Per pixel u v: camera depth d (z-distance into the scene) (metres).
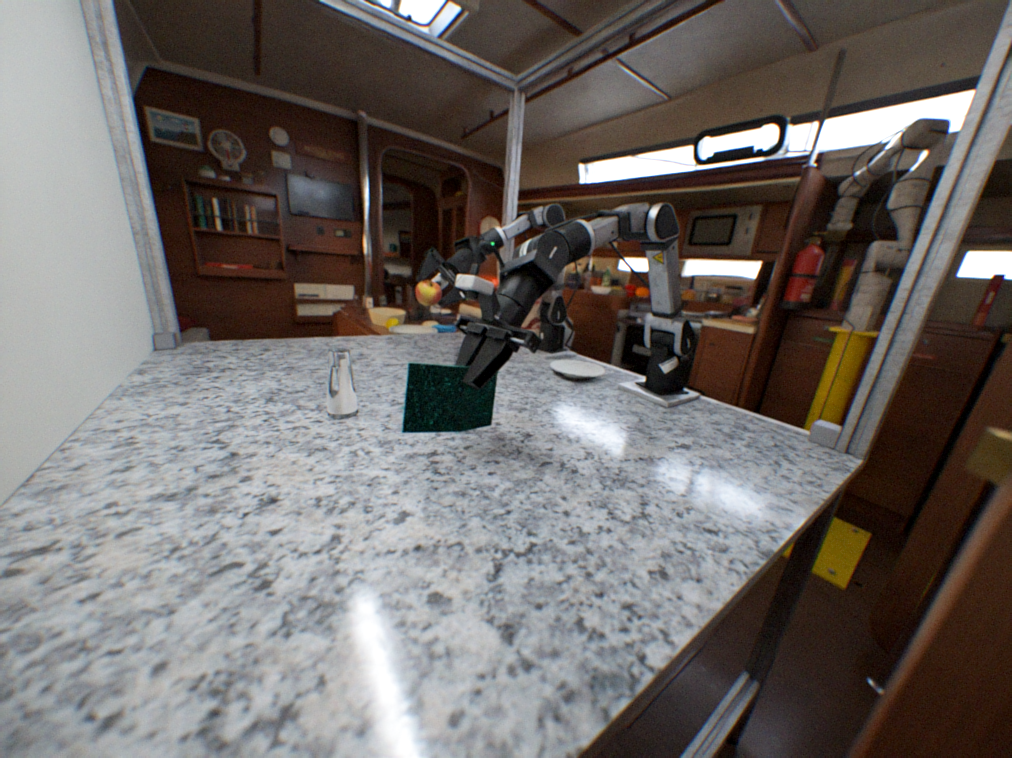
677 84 1.883
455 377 0.467
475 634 0.257
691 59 1.675
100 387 0.559
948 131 1.187
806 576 0.674
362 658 0.235
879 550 1.518
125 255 0.739
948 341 1.467
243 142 2.380
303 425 0.543
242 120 2.347
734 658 1.022
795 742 0.843
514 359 1.055
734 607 1.186
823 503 0.464
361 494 0.397
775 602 0.719
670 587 0.311
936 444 1.523
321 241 2.798
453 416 0.473
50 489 0.363
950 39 1.276
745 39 1.506
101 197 0.657
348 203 2.770
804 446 0.625
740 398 1.912
